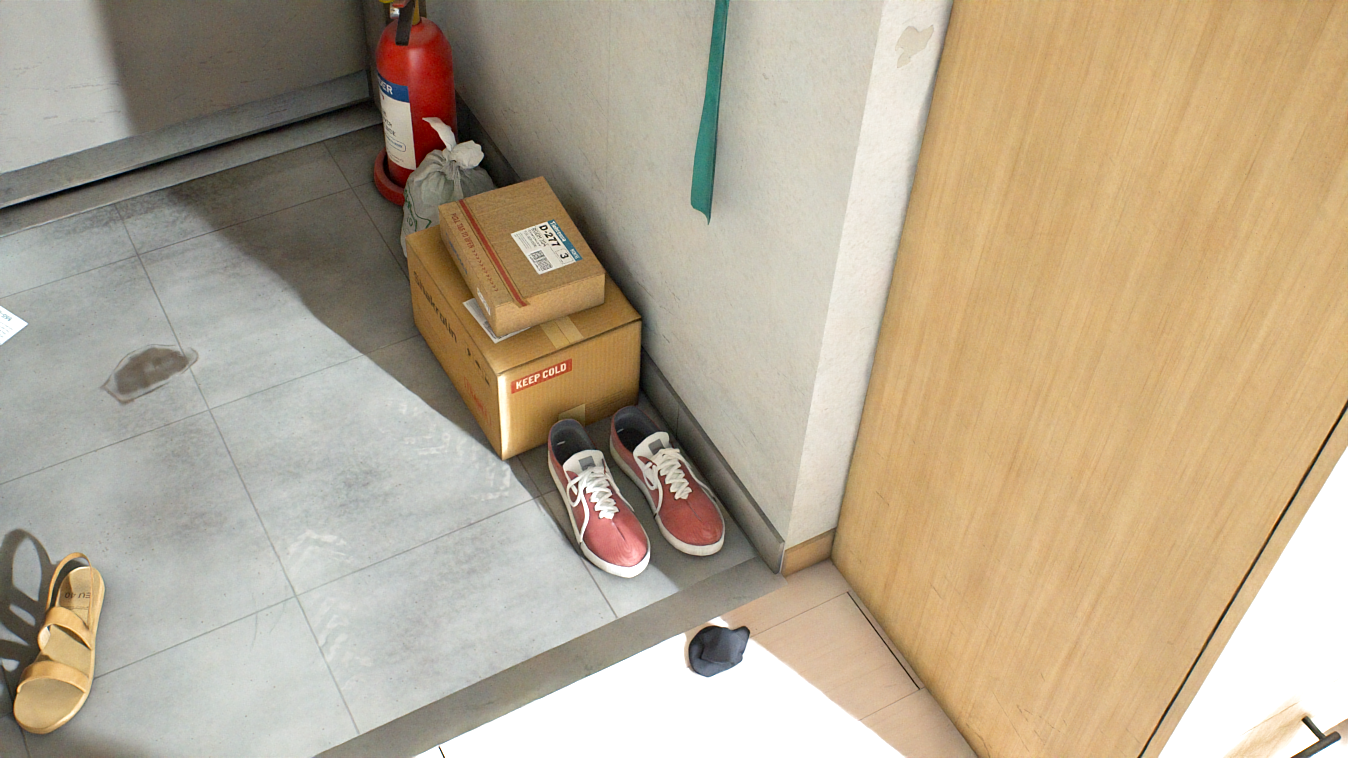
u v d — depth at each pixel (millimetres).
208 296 2609
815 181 1757
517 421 2341
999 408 1723
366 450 2397
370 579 2235
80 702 2066
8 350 2507
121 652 2136
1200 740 1725
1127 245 1430
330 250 2697
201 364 2504
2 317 2550
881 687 2137
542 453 2407
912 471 1957
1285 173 1227
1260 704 1752
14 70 2548
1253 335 1323
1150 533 1552
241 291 2620
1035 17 1436
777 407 2067
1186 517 1491
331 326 2573
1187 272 1370
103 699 2086
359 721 2079
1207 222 1325
